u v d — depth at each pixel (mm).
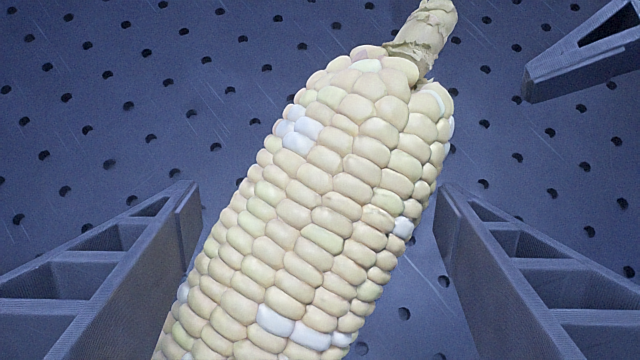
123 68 527
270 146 114
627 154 492
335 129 104
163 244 96
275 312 101
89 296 86
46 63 529
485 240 90
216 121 503
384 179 104
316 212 101
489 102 513
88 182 477
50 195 472
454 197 110
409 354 419
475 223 97
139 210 103
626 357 69
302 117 110
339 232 101
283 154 107
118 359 75
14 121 502
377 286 110
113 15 553
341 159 103
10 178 478
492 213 102
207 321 106
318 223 101
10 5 558
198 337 106
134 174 480
